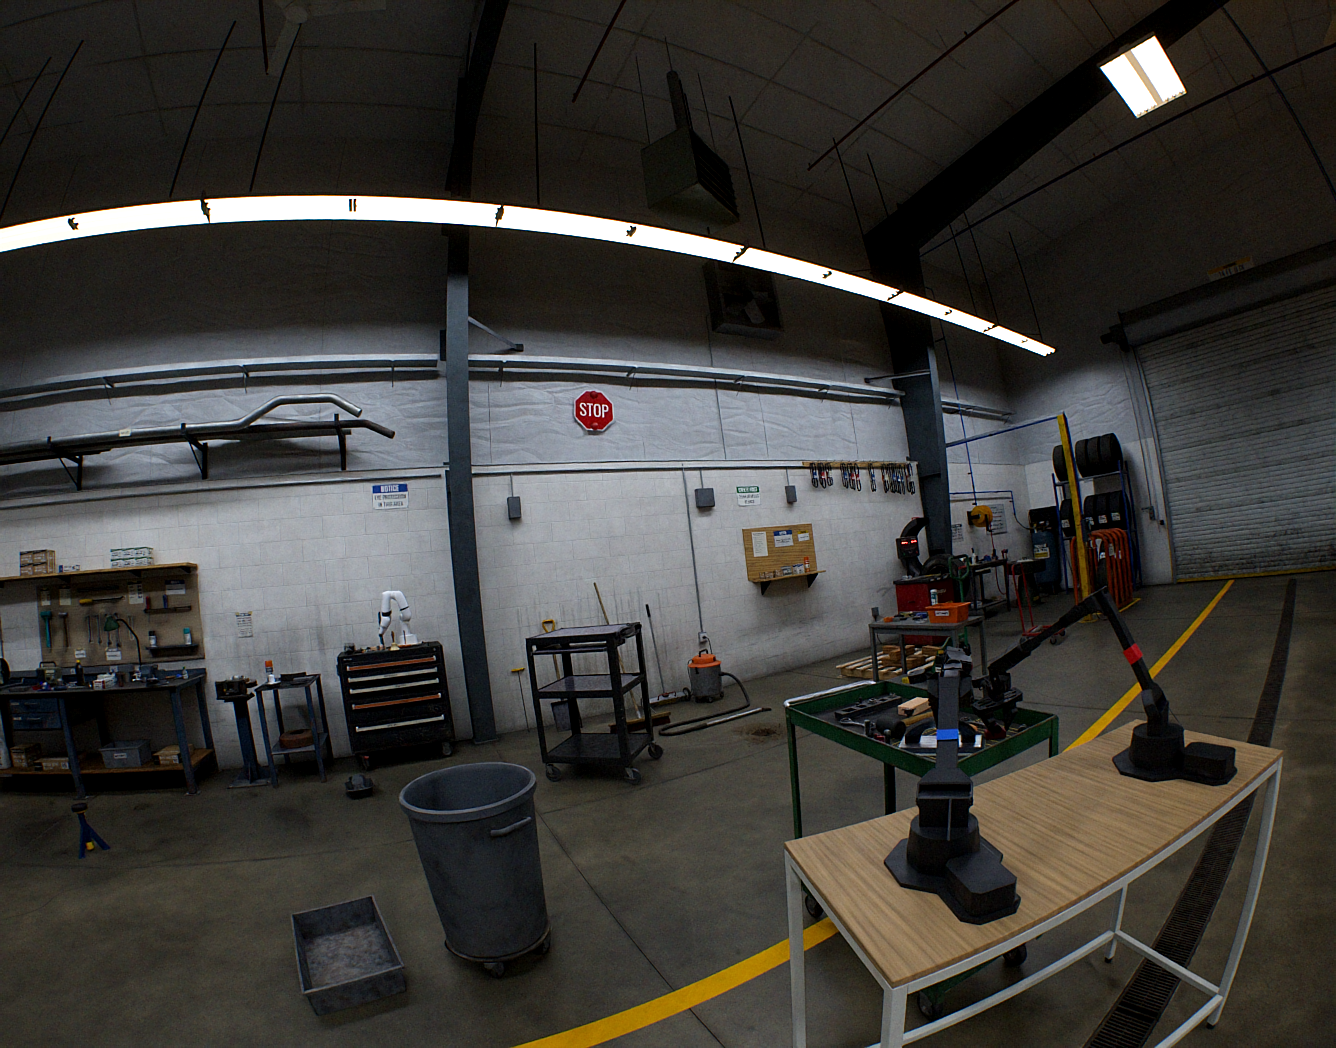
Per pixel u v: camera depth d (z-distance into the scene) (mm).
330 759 4161
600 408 5978
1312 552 4928
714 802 3055
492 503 5250
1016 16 3975
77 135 3117
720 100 5530
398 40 3922
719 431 6708
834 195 7504
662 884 2199
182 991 1168
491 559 5188
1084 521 6022
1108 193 7044
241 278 4366
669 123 5824
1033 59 4574
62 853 1838
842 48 4772
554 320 5900
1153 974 942
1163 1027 741
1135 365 7655
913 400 8154
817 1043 1148
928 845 781
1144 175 6393
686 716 5083
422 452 5126
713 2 4148
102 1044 754
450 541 4990
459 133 4550
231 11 2857
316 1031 1168
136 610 3599
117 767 2947
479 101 4269
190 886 1906
